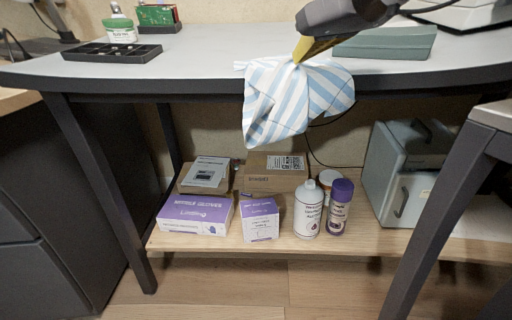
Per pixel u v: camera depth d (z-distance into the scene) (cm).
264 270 108.8
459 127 120.4
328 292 101.1
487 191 129.9
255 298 100.0
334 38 41.2
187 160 137.1
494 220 98.5
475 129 34.7
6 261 75.1
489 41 57.9
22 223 67.7
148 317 96.5
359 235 93.6
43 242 72.8
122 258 107.0
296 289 102.3
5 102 59.5
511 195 118.4
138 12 82.6
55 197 75.3
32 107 69.7
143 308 99.0
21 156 66.8
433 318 94.7
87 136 64.8
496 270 109.1
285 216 101.5
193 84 51.8
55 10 90.8
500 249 89.6
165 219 93.9
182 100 58.2
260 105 50.3
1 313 88.2
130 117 112.1
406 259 50.3
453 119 118.4
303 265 110.2
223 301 99.6
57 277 79.7
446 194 39.8
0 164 63.2
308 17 34.5
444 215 41.0
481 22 61.9
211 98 57.5
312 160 133.5
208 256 115.0
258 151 122.1
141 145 121.0
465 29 62.6
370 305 97.3
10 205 65.2
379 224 97.3
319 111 52.0
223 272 108.8
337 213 87.3
